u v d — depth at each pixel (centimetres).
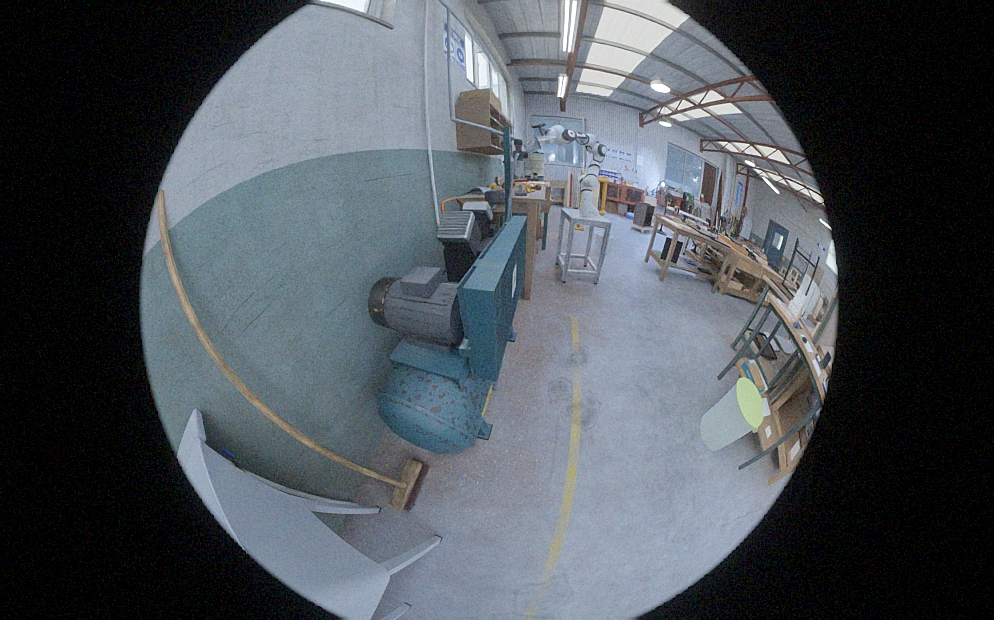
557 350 127.5
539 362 121.0
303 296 43.2
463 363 57.1
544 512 52.1
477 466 73.0
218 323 16.0
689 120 189.8
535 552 35.6
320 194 41.4
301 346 42.9
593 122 373.7
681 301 159.3
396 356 59.1
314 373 47.2
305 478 31.6
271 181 24.1
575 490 58.3
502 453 78.0
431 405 49.1
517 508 55.2
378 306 55.8
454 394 54.3
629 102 267.0
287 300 37.8
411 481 57.5
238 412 17.2
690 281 192.7
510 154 89.7
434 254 118.6
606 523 40.2
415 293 52.3
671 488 40.9
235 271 20.5
